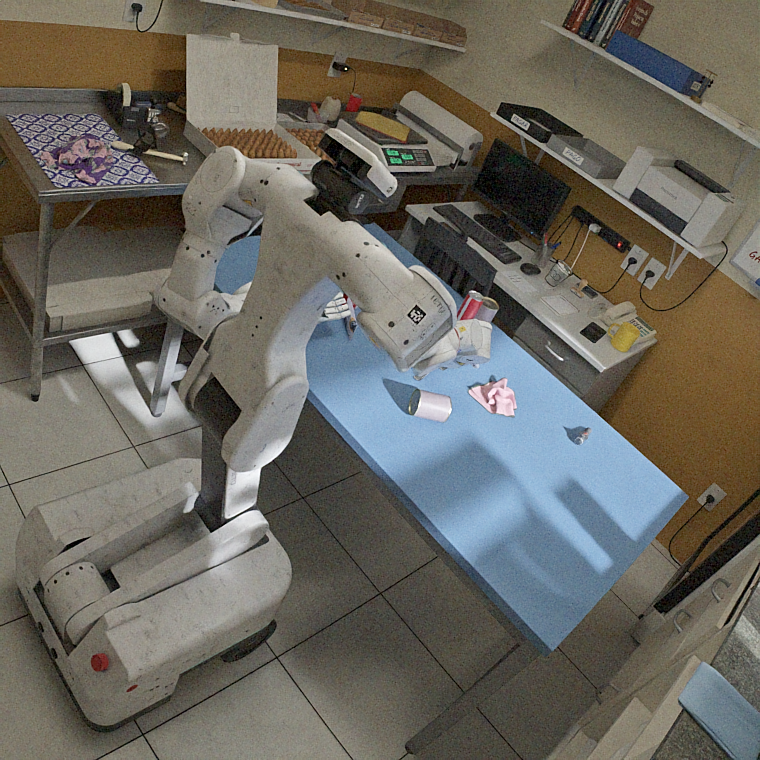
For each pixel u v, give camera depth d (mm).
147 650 1358
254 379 1215
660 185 2220
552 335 2454
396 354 1022
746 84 2196
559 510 1635
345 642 1954
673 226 2212
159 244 2607
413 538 2378
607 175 2441
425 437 1676
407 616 2104
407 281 1028
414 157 2748
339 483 2463
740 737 1029
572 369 2421
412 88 3318
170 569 1468
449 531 1452
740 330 2413
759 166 2233
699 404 2592
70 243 2404
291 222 1100
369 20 2535
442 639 2078
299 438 2574
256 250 2096
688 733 1014
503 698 1973
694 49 2301
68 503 1567
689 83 2152
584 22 2406
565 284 2740
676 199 2189
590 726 1829
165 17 2220
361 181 1070
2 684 1495
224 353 1269
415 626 2084
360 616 2045
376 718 1790
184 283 1261
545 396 2030
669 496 1849
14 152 1789
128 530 1518
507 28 2855
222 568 1588
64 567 1439
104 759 1453
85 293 2216
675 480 2730
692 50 2307
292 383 1206
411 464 1580
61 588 1409
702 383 2567
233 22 2411
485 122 3056
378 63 3045
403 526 2407
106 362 2514
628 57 2246
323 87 2935
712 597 1849
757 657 1209
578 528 1606
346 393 1702
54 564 1441
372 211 2724
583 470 1802
